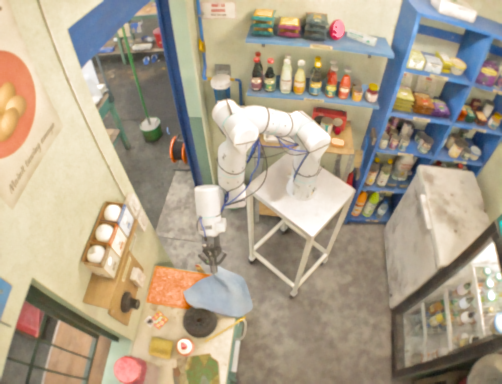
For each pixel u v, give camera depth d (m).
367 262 2.382
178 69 1.837
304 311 2.157
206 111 2.136
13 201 0.537
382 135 1.845
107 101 2.564
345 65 1.735
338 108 1.998
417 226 1.833
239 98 1.999
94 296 0.828
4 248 0.511
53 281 0.683
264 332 2.067
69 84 0.686
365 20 1.484
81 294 0.814
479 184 1.899
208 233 1.240
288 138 1.936
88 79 2.304
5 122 0.489
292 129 1.263
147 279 1.338
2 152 0.492
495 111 1.666
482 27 1.150
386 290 2.231
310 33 1.444
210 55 1.789
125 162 3.043
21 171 0.556
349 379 1.838
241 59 1.794
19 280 0.554
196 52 1.726
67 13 0.606
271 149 2.385
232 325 1.236
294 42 1.446
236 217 2.649
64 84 0.665
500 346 0.840
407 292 1.840
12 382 1.661
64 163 0.715
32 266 0.602
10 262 0.528
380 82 1.786
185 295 1.303
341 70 1.767
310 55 1.717
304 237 2.315
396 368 1.733
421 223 1.778
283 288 2.269
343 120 1.906
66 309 0.823
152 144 3.193
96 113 0.837
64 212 0.731
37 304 0.692
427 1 1.285
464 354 1.060
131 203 1.084
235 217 2.649
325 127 1.884
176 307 1.281
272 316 2.138
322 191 1.623
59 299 0.752
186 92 1.913
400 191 2.186
